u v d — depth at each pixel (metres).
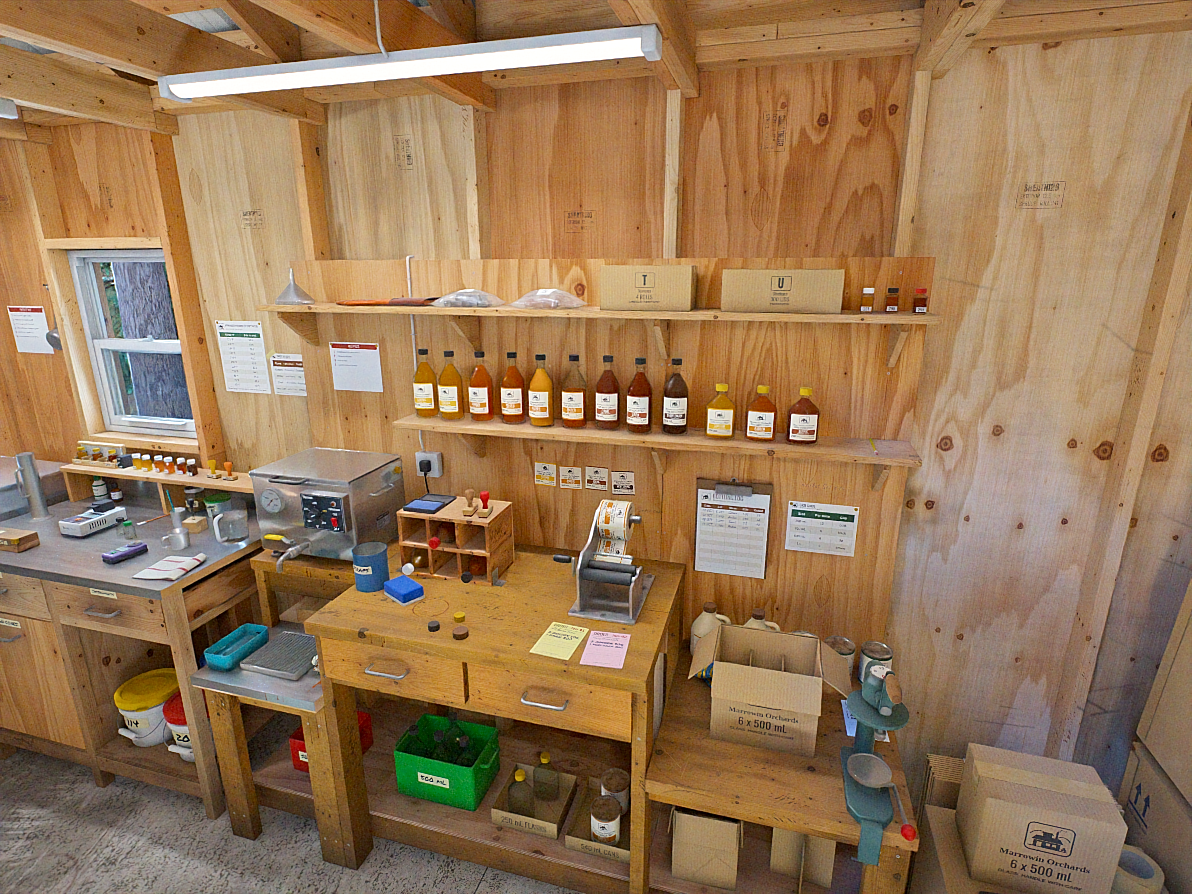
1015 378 1.757
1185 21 1.416
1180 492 1.720
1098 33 1.488
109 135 2.371
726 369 1.869
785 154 1.769
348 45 1.376
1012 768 1.496
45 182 2.468
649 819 1.702
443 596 1.863
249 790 2.059
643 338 1.913
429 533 1.929
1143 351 1.623
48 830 2.139
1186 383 1.652
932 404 1.833
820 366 1.795
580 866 1.847
